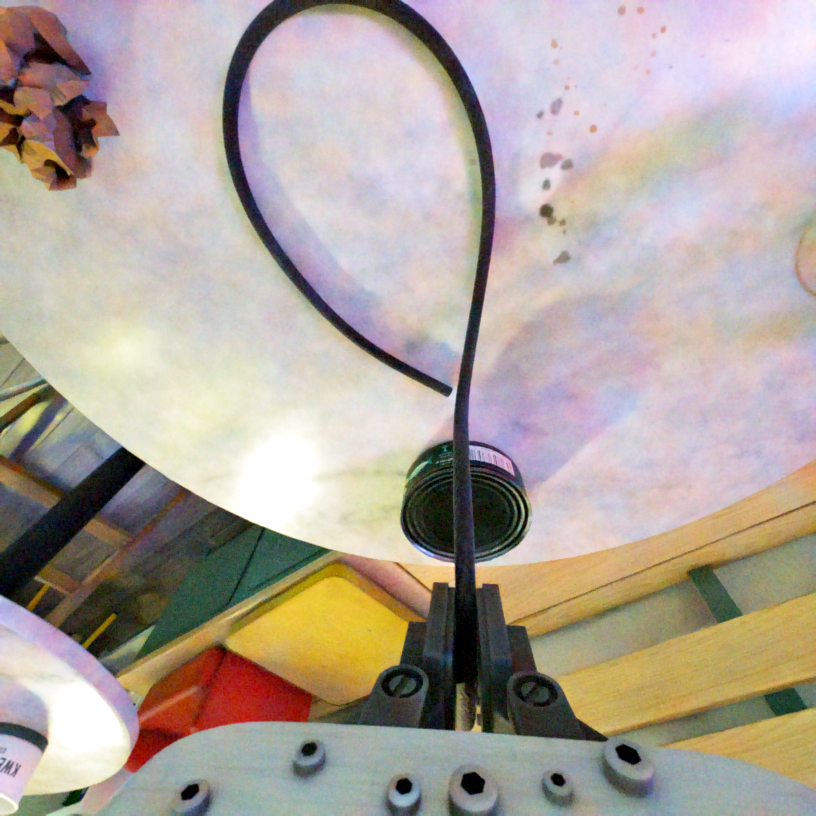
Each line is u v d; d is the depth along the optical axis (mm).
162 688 970
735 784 52
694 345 234
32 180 204
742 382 244
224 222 211
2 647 426
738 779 52
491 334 235
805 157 187
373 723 80
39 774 597
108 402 269
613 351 238
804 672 561
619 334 232
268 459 287
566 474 284
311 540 327
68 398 268
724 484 283
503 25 169
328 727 62
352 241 213
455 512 139
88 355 252
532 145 189
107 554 1495
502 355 241
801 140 184
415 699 86
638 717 641
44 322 242
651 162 190
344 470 290
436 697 94
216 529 1407
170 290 230
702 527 709
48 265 225
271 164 197
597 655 804
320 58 176
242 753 58
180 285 228
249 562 1089
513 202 201
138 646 1689
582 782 52
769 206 198
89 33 175
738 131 183
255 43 170
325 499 304
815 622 589
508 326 232
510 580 798
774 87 175
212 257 220
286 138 191
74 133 190
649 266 213
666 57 172
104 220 212
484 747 58
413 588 821
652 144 187
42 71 164
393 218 207
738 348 234
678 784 52
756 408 253
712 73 174
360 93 182
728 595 698
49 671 447
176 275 225
